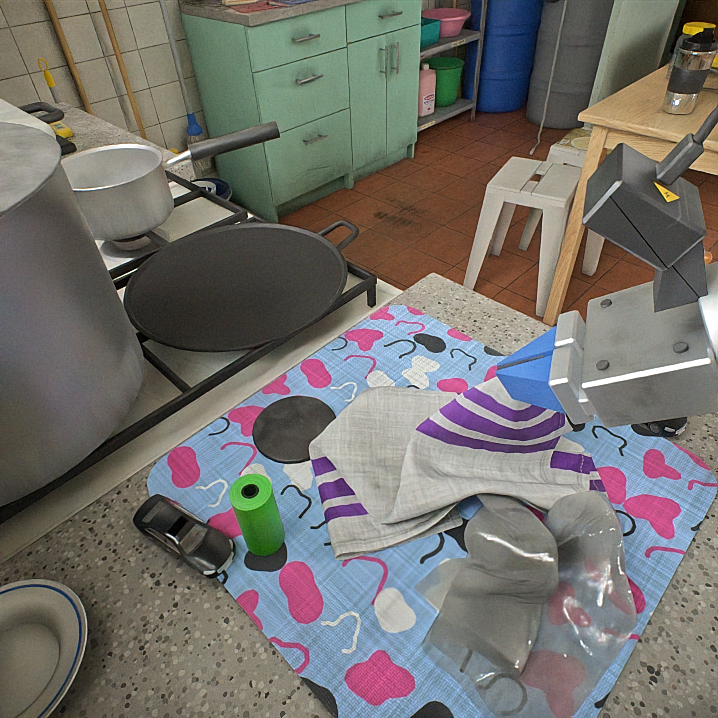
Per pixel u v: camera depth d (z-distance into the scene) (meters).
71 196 0.375
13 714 0.297
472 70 3.510
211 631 0.330
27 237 0.319
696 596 0.333
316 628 0.327
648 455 0.412
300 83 2.204
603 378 0.249
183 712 0.298
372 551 0.361
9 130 0.393
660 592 0.334
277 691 0.303
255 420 0.450
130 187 0.639
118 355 0.423
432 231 2.433
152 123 2.345
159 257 0.632
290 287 0.573
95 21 2.013
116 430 0.490
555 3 2.959
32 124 0.754
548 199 1.689
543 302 1.897
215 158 2.633
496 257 2.245
